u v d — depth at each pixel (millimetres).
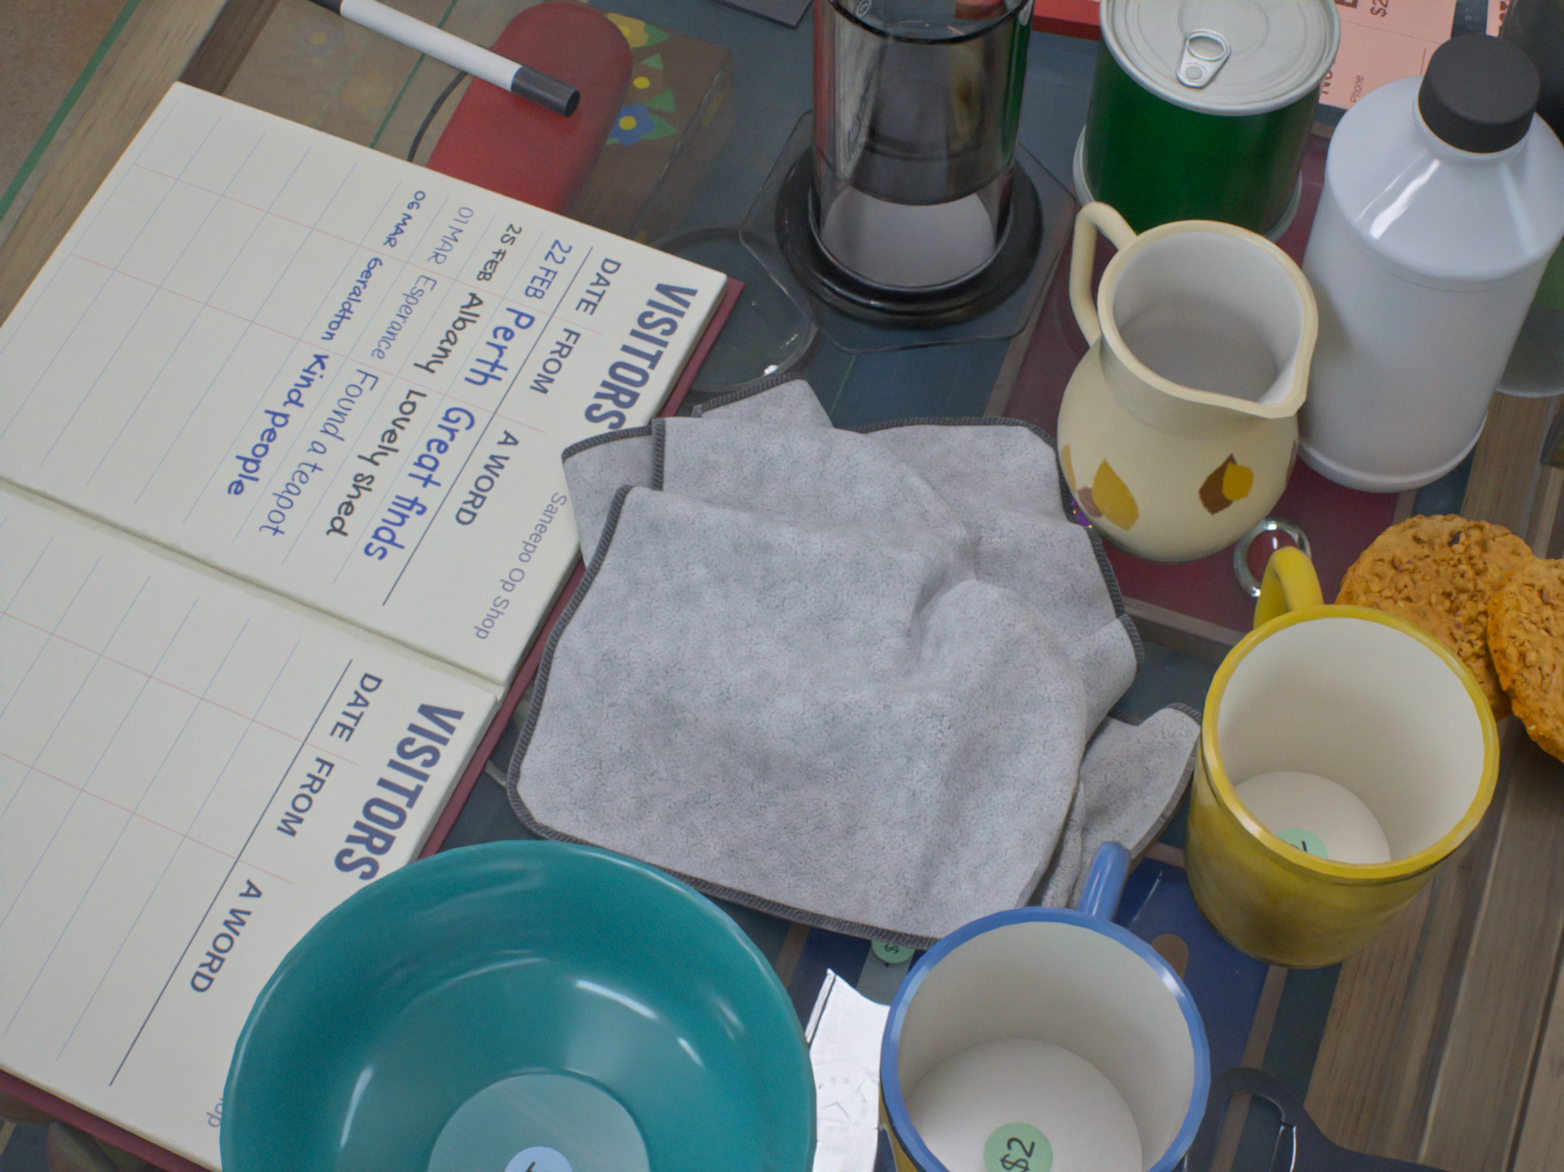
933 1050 672
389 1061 670
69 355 790
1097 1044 673
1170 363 775
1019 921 617
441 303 800
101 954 693
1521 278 667
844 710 698
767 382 789
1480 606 741
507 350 792
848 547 726
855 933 688
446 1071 676
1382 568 747
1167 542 738
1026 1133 675
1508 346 711
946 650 713
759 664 718
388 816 715
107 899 701
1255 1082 685
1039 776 689
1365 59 866
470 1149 672
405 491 766
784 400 785
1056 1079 684
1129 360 686
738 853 717
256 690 734
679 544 738
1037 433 787
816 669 714
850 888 695
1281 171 792
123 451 773
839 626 723
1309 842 717
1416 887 649
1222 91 758
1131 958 617
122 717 729
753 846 715
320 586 750
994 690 695
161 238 812
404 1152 667
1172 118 763
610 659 730
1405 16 876
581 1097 680
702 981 661
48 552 755
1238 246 710
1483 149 641
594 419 779
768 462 761
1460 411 729
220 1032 683
